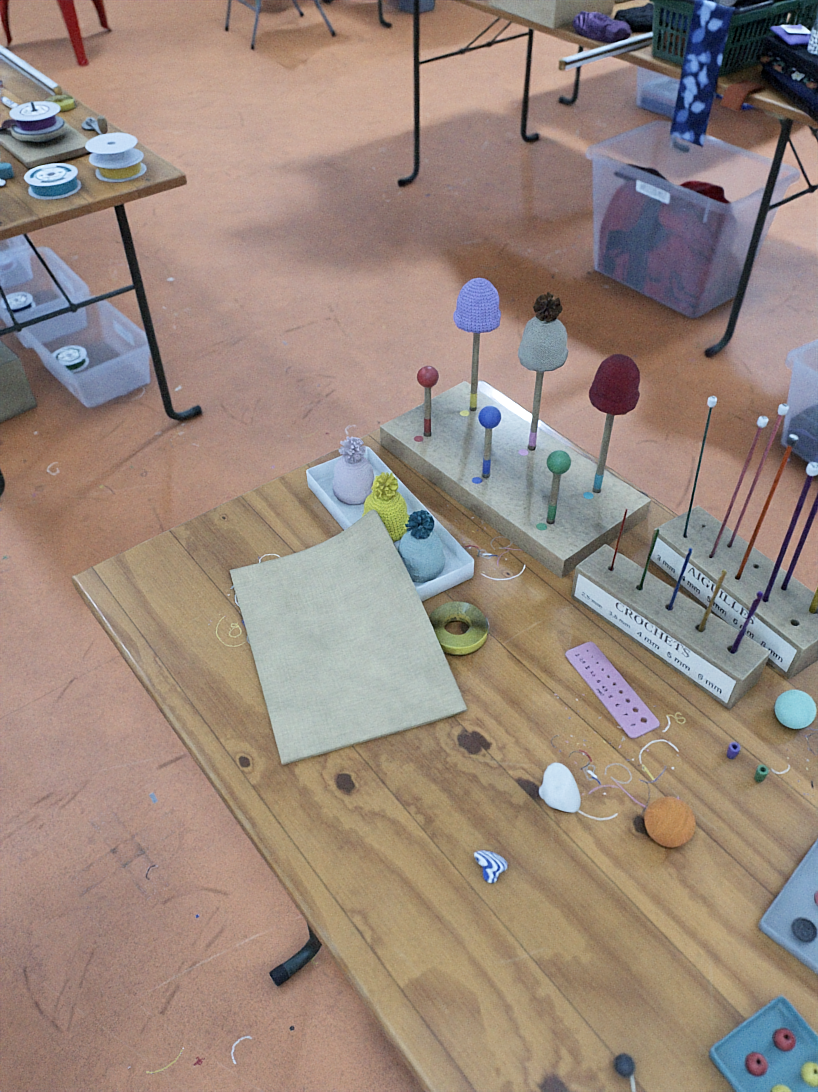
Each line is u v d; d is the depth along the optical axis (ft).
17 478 8.057
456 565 3.813
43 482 8.015
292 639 3.537
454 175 12.388
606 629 3.575
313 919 2.788
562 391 8.884
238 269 10.637
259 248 10.991
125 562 3.858
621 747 3.200
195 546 3.921
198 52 16.083
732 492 7.830
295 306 10.045
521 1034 2.552
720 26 7.517
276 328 9.734
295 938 5.208
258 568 3.805
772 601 3.425
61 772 5.980
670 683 3.390
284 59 15.776
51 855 5.576
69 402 8.841
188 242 11.117
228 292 10.271
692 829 2.875
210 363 9.284
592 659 3.462
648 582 3.500
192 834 5.663
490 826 2.995
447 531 3.830
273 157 12.870
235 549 3.906
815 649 3.351
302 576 3.766
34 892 5.413
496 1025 2.569
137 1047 4.816
